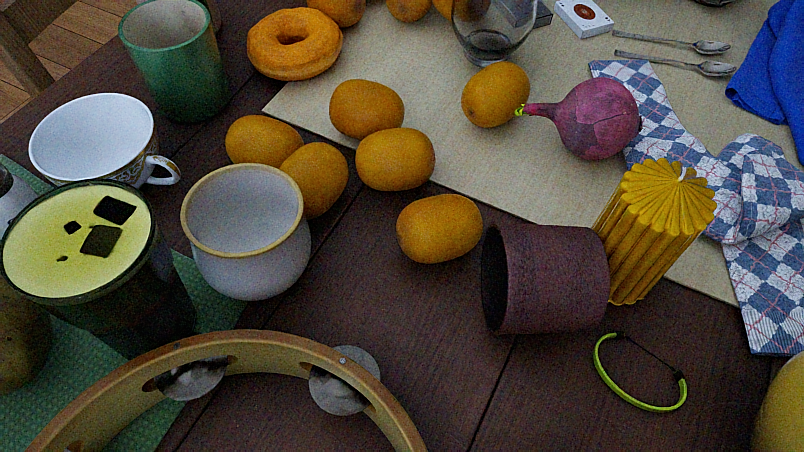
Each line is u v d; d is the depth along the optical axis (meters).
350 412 0.361
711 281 0.445
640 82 0.560
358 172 0.473
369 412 0.374
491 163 0.513
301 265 0.404
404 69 0.585
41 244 0.311
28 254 0.306
